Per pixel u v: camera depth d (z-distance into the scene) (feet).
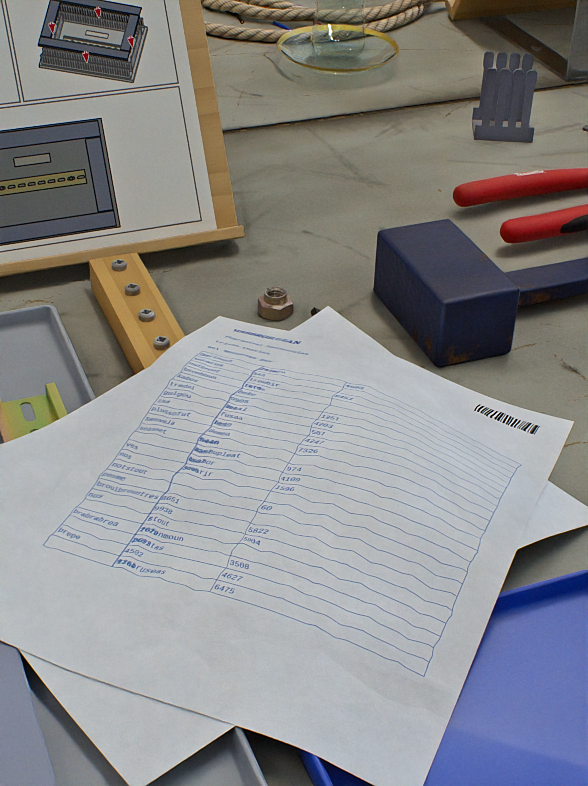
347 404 2.118
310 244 2.758
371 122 3.294
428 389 2.260
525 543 1.909
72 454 2.072
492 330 2.377
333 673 1.699
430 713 1.681
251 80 3.502
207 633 1.743
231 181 2.995
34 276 2.615
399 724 1.658
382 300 2.554
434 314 2.338
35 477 2.026
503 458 2.123
